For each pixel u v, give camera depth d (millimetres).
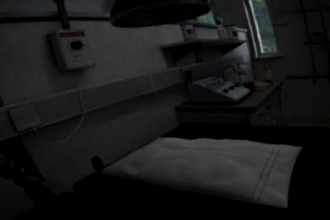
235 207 443
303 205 395
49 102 674
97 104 822
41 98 653
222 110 1116
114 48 935
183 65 1354
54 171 735
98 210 522
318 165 531
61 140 761
